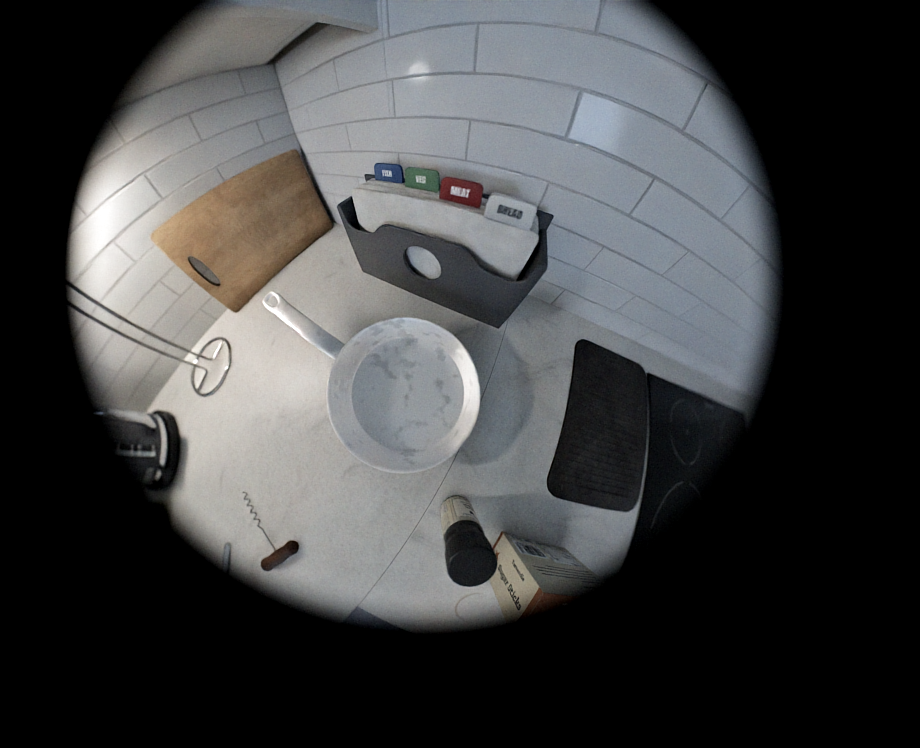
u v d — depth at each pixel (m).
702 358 0.162
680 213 0.111
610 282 0.238
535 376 0.261
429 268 0.315
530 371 0.267
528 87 0.131
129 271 0.115
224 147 0.215
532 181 0.212
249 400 0.219
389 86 0.193
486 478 0.168
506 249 0.217
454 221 0.226
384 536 0.114
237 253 0.309
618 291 0.236
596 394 0.220
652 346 0.246
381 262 0.344
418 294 0.369
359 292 0.382
